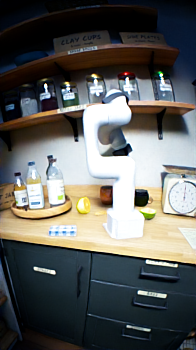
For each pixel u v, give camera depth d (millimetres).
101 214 828
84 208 829
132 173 525
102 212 820
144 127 761
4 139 1176
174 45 367
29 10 608
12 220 932
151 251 511
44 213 837
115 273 644
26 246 819
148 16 263
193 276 471
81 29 585
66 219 835
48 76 846
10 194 1132
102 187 959
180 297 527
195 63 360
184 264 479
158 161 804
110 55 542
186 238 508
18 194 935
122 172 534
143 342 717
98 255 651
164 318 599
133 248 543
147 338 694
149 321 646
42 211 833
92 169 574
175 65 459
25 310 1073
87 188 1090
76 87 832
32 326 1126
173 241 514
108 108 485
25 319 1124
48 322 1020
